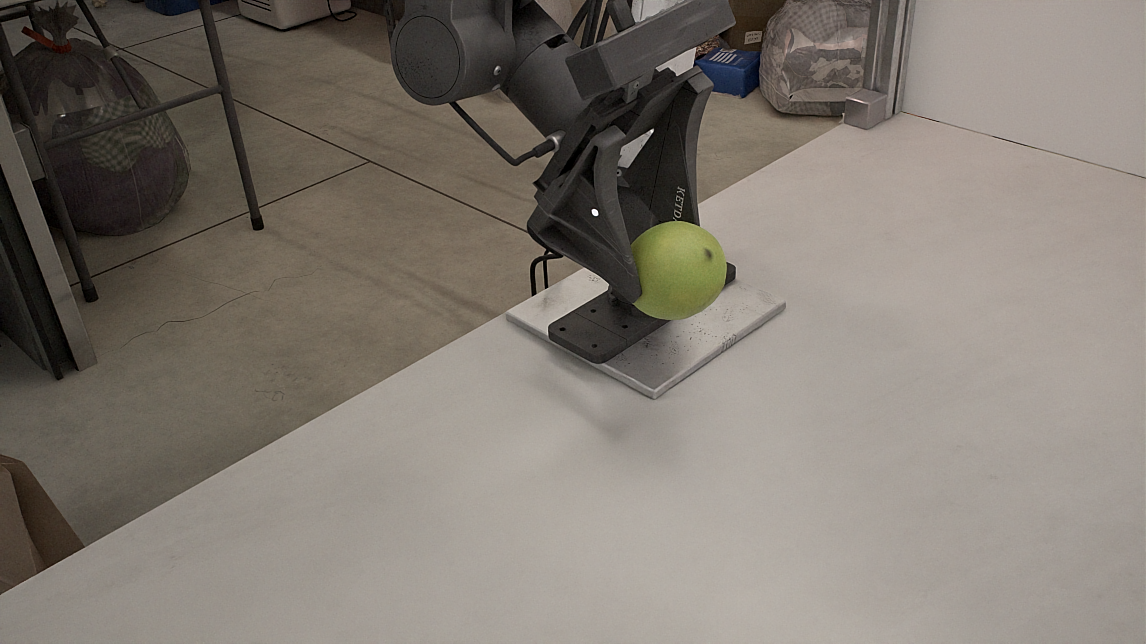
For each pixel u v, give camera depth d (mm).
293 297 2404
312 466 849
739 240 1121
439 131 3153
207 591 743
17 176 1966
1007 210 1148
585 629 700
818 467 820
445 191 2817
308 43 3884
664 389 903
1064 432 841
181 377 2164
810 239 1115
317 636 705
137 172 2605
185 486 1885
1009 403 874
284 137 3170
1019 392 886
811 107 3078
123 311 2388
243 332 2293
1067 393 882
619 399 903
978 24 1259
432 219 2688
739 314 984
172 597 740
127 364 2212
